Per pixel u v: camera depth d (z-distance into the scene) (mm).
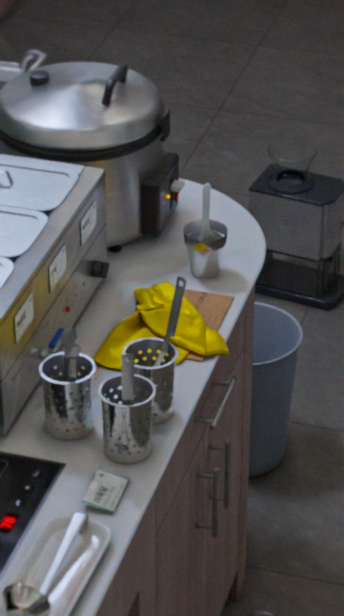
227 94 6268
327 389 4674
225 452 3355
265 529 4168
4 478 2890
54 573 2656
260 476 4346
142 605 3009
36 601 2529
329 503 4255
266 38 6704
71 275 3205
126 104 3437
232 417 3545
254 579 4013
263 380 4149
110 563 2707
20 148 3411
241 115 6120
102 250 3381
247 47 6630
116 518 2802
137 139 3415
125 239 3523
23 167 3313
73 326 3293
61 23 6822
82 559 2707
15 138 3411
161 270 3472
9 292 2926
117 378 2925
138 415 2869
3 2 6843
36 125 3379
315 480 4333
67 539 2708
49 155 3384
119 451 2909
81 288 3282
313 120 6088
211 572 3587
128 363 2772
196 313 3305
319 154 5864
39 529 2777
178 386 3123
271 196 4900
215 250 3393
